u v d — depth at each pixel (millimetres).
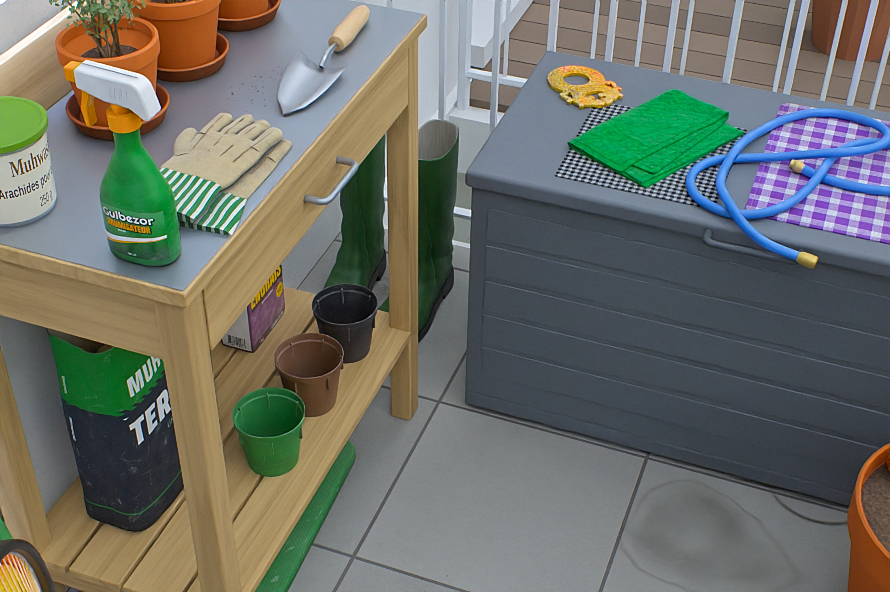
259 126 1589
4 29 1575
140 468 1783
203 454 1532
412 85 1929
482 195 2076
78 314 1477
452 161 2443
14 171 1407
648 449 2277
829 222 1938
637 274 2058
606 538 2141
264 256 1559
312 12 1885
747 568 2096
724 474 2260
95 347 1811
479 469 2262
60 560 1817
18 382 1780
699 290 2033
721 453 2220
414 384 2321
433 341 2533
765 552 2123
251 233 1508
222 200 1484
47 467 1904
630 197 1989
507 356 2263
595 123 2161
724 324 2052
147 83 1279
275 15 1876
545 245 2087
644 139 2090
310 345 2070
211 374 1494
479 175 2039
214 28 1712
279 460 1921
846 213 1957
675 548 2127
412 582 2064
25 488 1746
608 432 2288
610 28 2333
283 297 2232
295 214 1620
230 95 1691
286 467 1942
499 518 2173
